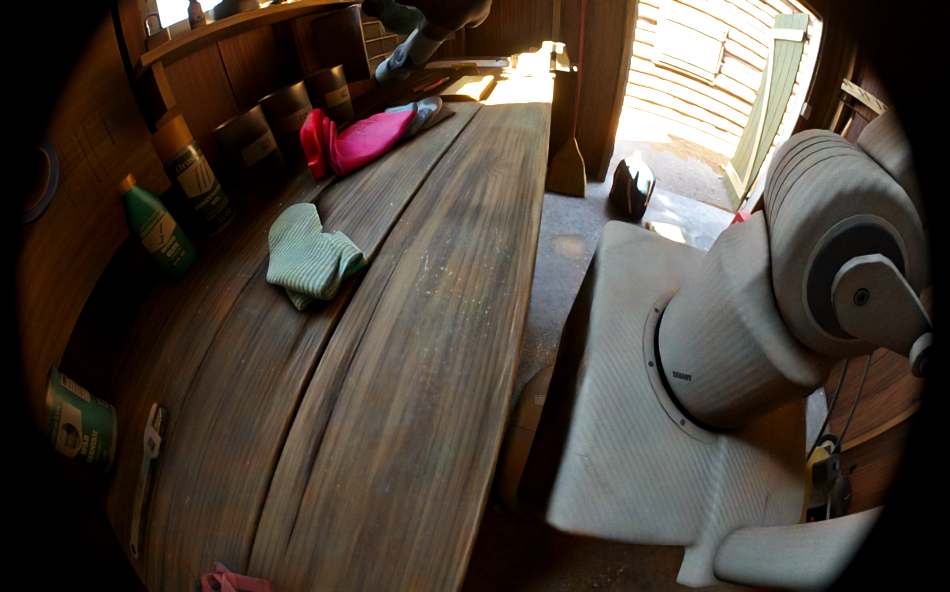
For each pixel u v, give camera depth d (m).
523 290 0.224
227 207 0.317
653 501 0.148
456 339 0.201
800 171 0.067
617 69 1.229
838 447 0.375
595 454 0.179
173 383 0.172
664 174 2.002
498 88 0.626
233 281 0.251
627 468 0.168
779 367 0.093
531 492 0.256
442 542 0.121
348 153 0.378
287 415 0.166
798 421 0.143
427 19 0.138
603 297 0.266
